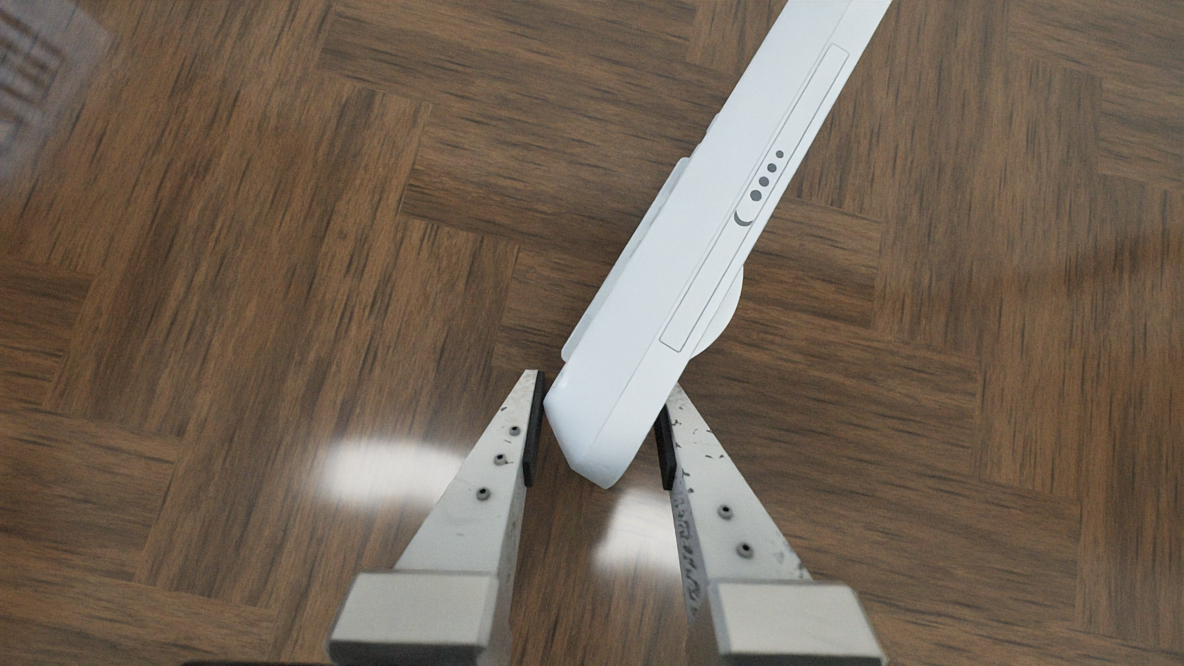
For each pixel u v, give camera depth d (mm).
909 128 220
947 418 201
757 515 80
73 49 192
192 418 176
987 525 196
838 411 197
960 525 195
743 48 218
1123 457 205
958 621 189
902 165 217
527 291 194
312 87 198
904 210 213
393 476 179
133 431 174
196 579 169
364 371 184
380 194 194
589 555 181
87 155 187
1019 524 197
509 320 191
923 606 189
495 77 206
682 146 209
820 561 188
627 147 206
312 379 182
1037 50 232
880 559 190
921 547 192
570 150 204
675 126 210
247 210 189
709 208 108
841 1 117
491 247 195
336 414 181
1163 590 198
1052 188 222
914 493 195
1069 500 200
